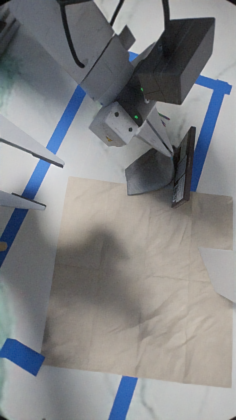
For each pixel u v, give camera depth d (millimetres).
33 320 351
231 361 338
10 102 436
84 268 367
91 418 322
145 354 340
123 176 403
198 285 361
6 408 324
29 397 328
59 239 378
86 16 175
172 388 331
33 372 333
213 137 420
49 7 159
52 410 325
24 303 357
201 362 338
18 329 348
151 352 340
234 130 423
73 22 173
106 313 353
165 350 341
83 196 394
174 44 147
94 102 436
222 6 493
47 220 386
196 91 442
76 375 335
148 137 290
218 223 384
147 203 391
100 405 326
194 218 384
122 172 405
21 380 333
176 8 488
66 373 335
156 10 487
